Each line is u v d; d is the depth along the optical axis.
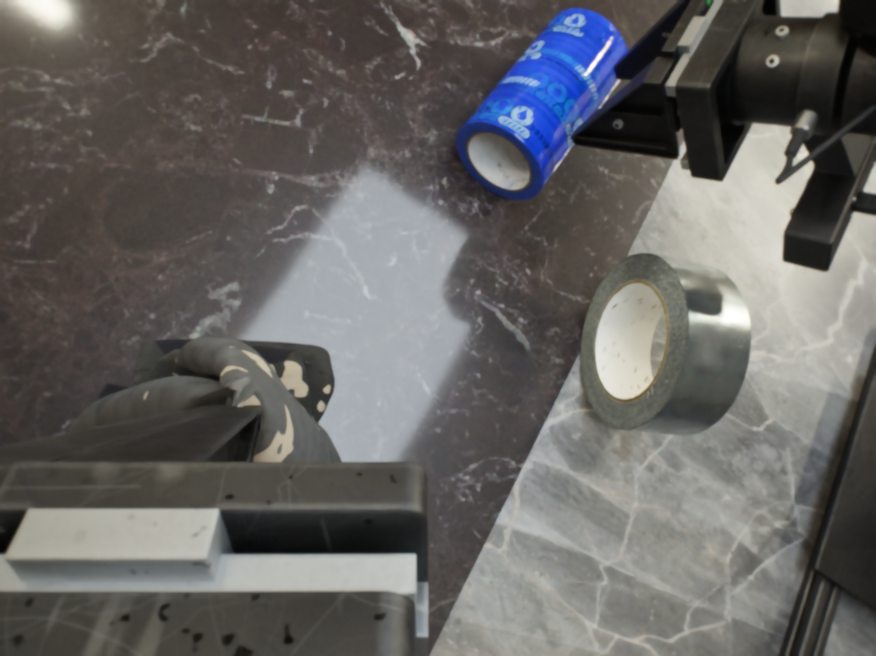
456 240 0.503
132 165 0.443
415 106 0.518
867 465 0.544
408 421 0.461
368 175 0.493
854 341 0.604
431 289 0.488
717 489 0.527
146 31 0.466
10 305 0.403
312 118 0.489
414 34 0.532
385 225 0.488
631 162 0.569
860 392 0.593
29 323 0.404
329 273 0.468
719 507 0.524
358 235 0.480
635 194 0.563
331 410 0.447
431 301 0.486
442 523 0.453
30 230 0.416
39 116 0.432
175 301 0.432
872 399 0.561
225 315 0.440
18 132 0.426
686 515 0.513
